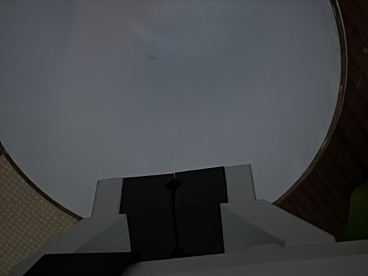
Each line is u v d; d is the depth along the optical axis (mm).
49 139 244
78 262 130
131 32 275
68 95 255
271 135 244
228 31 272
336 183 302
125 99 267
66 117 252
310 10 234
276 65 255
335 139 295
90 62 265
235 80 266
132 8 274
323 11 219
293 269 123
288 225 151
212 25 274
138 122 264
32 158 236
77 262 130
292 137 235
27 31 244
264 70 259
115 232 160
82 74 262
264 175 237
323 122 222
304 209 308
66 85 256
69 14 261
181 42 276
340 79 212
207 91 269
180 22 275
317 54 231
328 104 221
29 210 299
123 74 271
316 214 308
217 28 274
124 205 166
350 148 296
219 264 126
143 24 276
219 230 164
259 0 264
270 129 246
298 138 233
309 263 124
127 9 274
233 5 270
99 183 175
